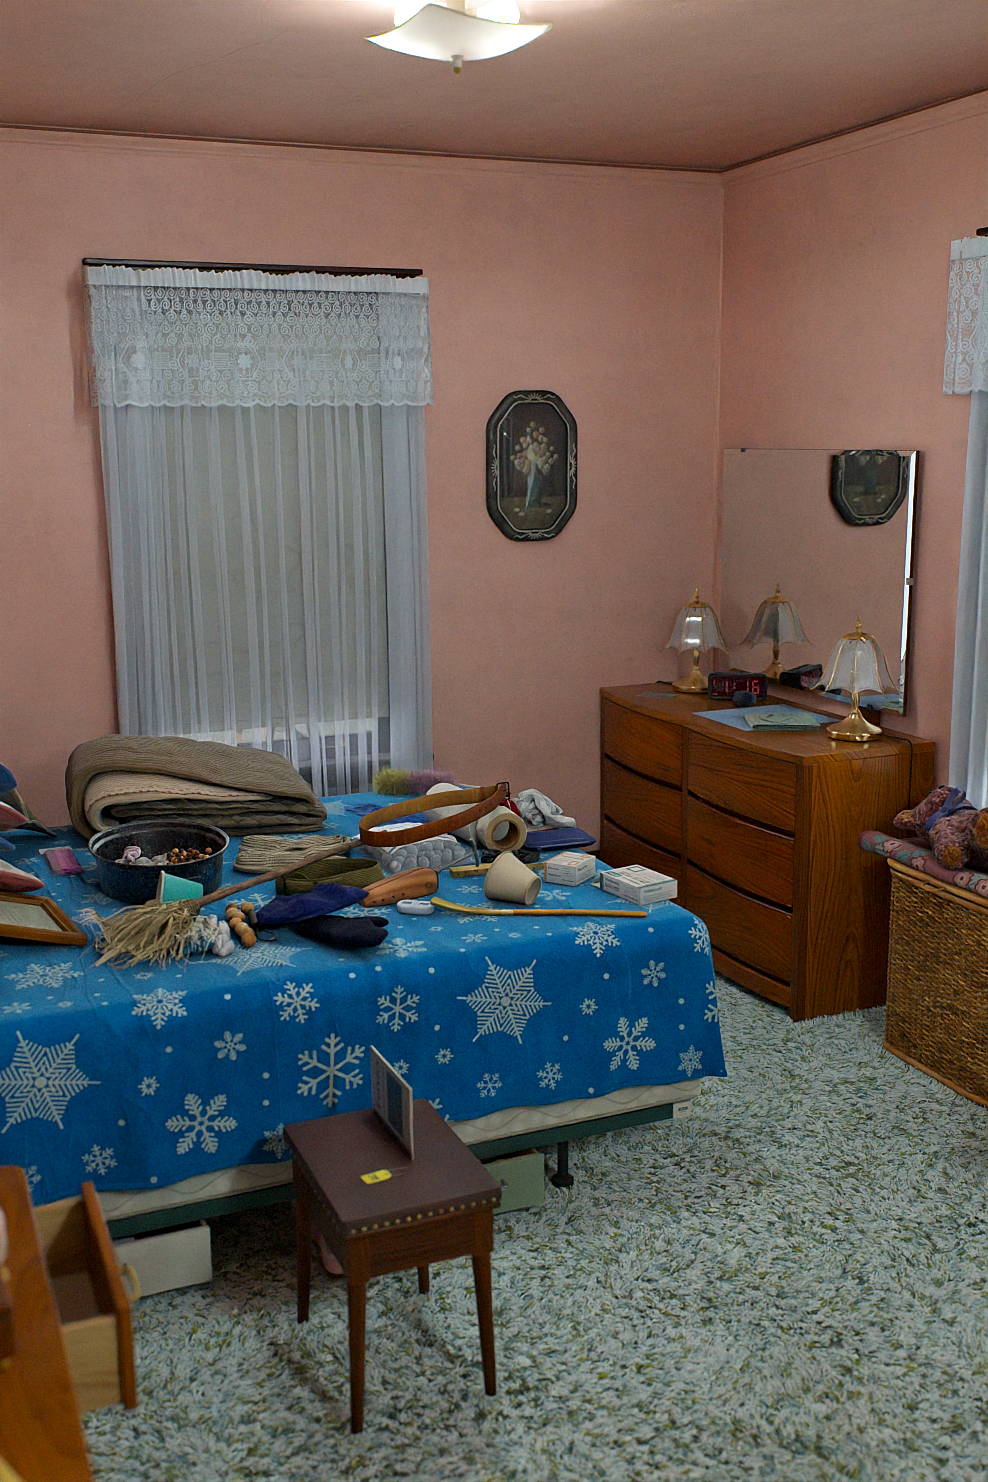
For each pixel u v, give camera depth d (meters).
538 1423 2.656
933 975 3.960
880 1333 2.908
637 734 5.066
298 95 3.972
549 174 4.943
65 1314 1.993
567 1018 3.256
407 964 3.118
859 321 4.574
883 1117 3.805
